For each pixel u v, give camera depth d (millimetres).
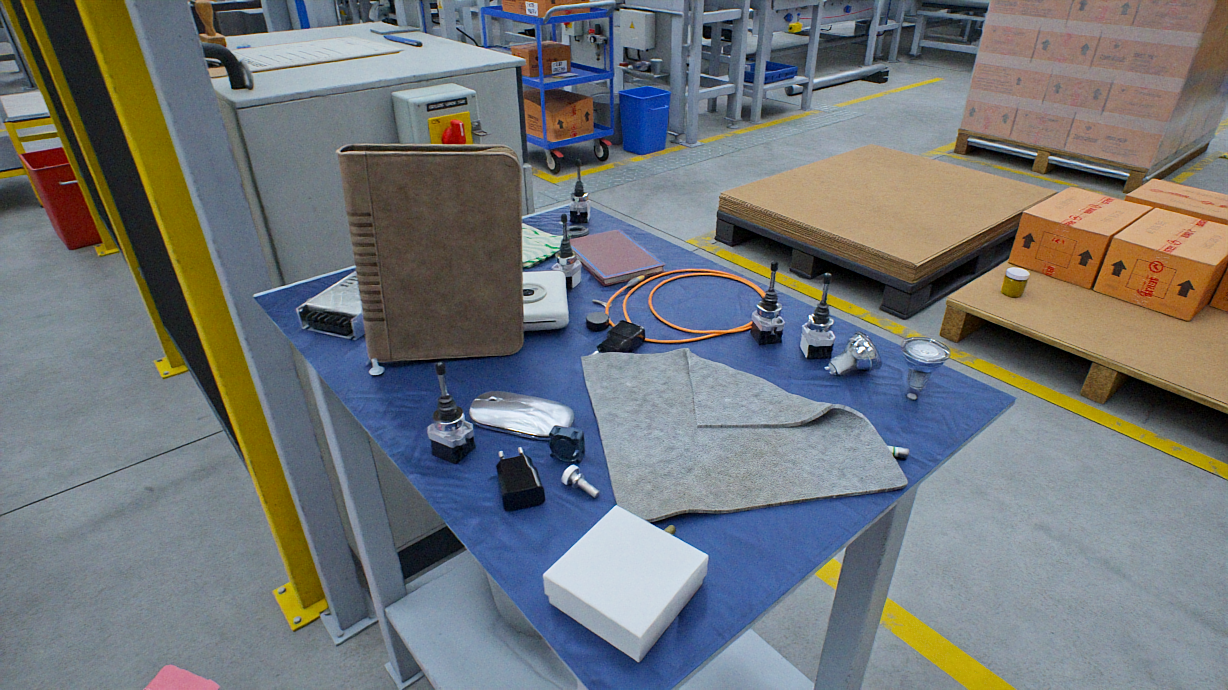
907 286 2501
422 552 1580
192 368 1958
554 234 1161
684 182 3827
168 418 2076
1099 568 1606
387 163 707
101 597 1541
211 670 1394
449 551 1635
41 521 1731
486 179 735
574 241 1105
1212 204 2600
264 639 1453
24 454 1941
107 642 1447
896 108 5202
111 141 1508
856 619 934
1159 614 1503
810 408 737
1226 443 1977
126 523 1725
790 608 1516
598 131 4114
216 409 1803
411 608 1250
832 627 977
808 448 699
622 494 644
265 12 1837
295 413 1194
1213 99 3904
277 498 1356
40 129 4729
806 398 757
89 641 1449
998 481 1848
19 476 1867
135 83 961
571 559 543
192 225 1074
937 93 5610
